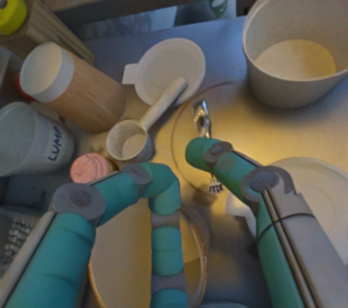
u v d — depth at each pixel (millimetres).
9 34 258
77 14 405
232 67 275
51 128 300
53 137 299
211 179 229
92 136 335
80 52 336
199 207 252
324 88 189
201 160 105
